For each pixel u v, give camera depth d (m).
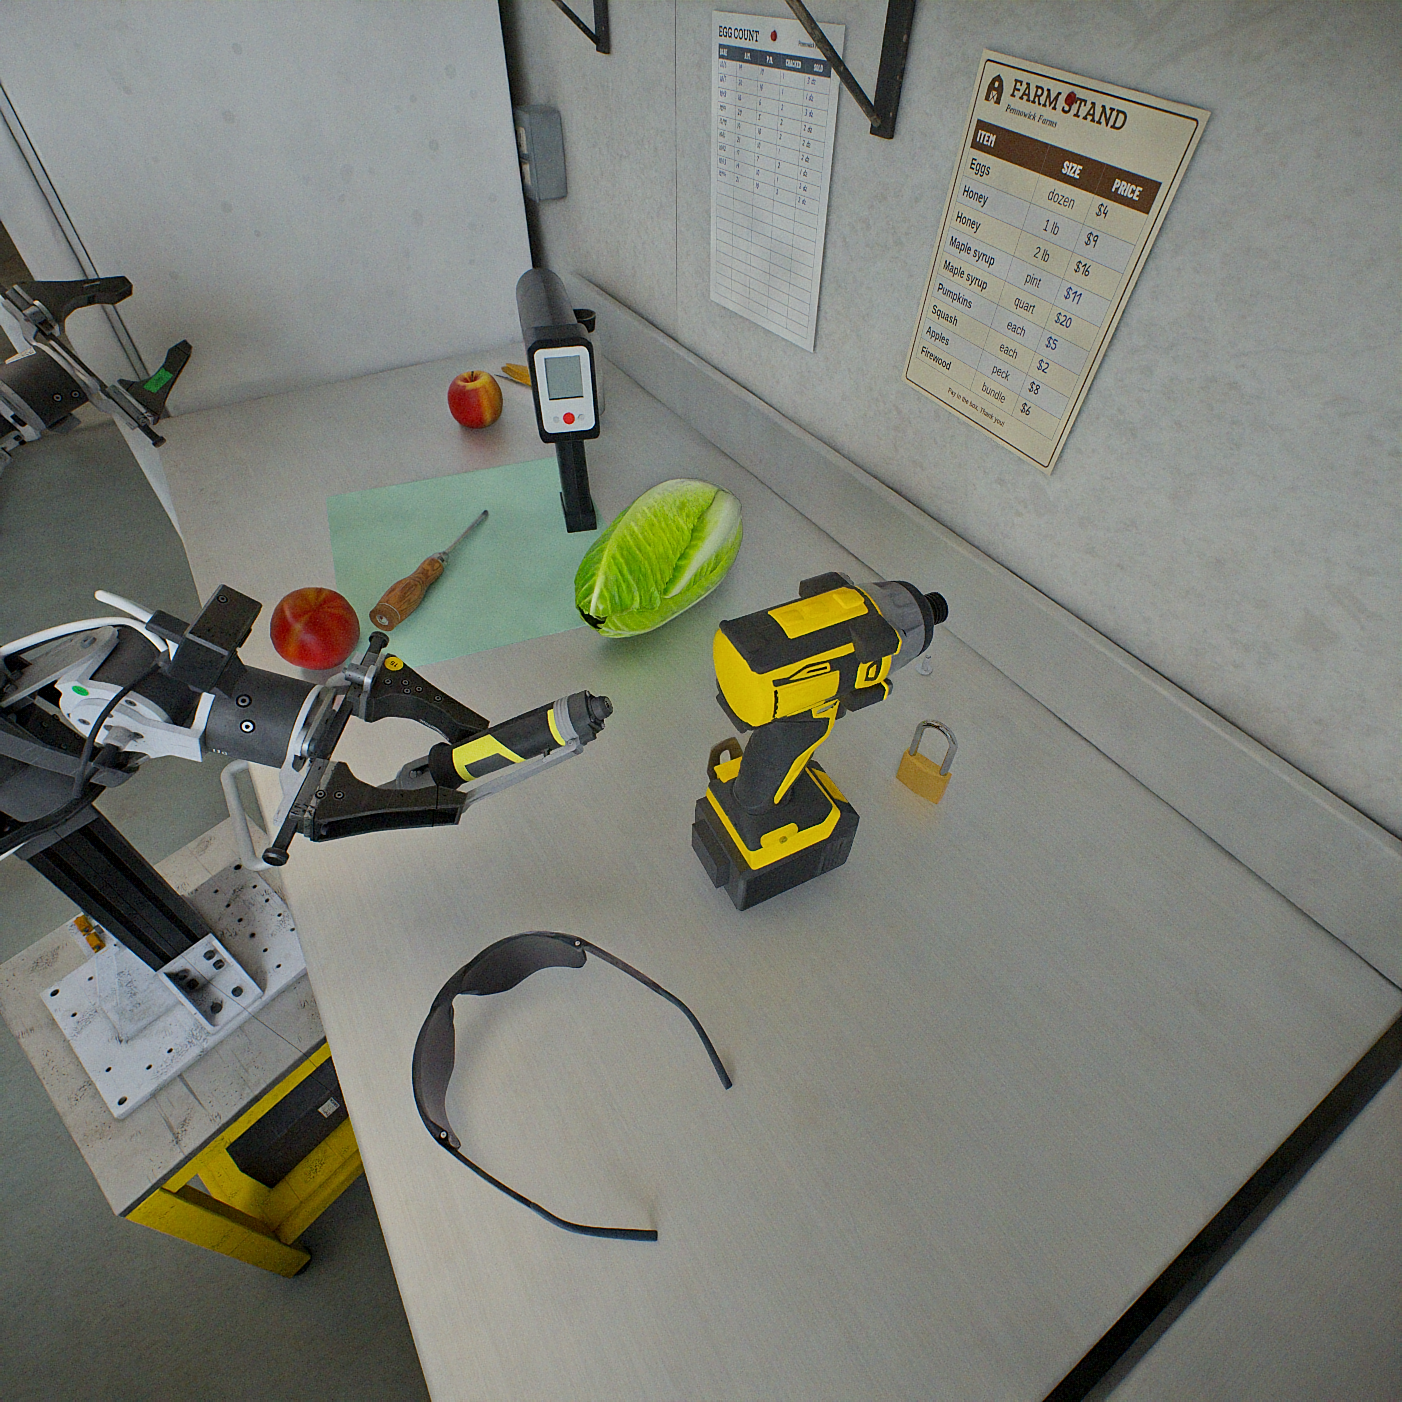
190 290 0.983
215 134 0.905
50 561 2.201
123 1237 1.115
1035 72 0.514
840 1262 0.413
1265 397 0.475
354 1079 0.470
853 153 0.670
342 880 0.564
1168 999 0.515
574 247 1.185
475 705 0.686
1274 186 0.432
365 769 0.635
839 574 0.448
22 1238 1.112
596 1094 0.467
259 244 0.992
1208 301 0.481
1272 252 0.444
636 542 0.695
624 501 0.920
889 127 0.619
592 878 0.569
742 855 0.521
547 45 1.029
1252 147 0.434
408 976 0.515
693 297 0.962
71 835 0.683
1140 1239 0.423
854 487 0.807
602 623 0.735
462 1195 0.430
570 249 1.199
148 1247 1.107
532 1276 0.406
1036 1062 0.486
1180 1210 0.432
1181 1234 0.425
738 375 0.943
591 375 0.762
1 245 4.039
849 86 0.589
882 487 0.784
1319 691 0.513
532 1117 0.458
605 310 1.134
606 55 0.924
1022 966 0.529
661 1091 0.469
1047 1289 0.406
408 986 0.511
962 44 0.552
